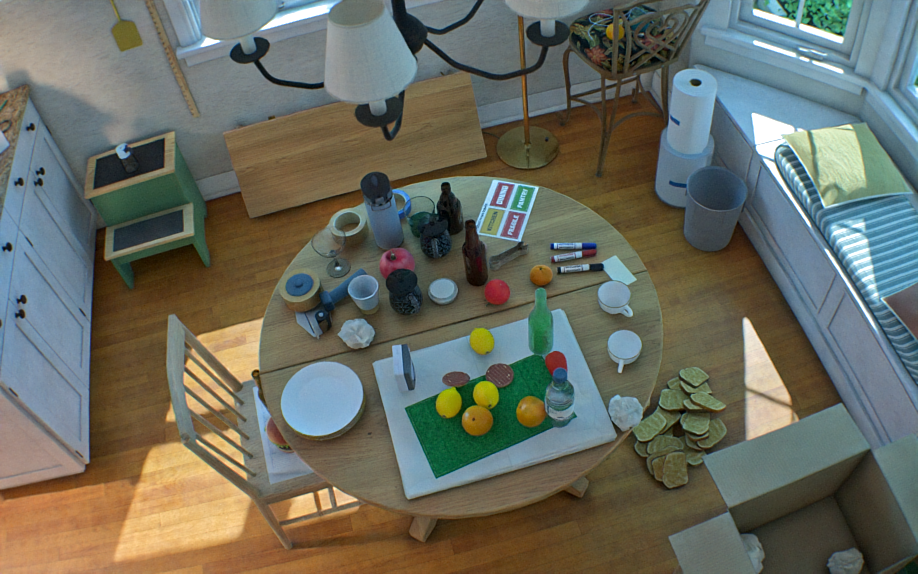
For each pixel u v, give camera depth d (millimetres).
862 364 2434
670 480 2472
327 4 2922
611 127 3181
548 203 2271
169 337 1959
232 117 3215
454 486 1770
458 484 1764
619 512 2452
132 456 2728
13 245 2437
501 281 2042
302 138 3249
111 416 2841
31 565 2467
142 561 2470
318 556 2452
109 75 2871
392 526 2498
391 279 2013
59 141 3031
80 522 2571
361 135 3291
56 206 2908
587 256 2138
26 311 2428
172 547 2499
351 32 975
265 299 3119
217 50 2923
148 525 2554
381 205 2052
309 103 3272
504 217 2253
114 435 2788
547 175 3386
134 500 2617
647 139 3470
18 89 2742
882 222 2442
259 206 3332
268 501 2162
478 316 2060
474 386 1900
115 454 2738
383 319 2077
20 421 2273
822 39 2746
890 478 1646
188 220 3099
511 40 3284
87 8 2612
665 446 2538
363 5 1033
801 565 1835
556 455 1781
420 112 3298
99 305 3185
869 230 2429
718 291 2936
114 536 2532
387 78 1025
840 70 2723
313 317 2099
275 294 2162
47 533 2546
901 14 2358
